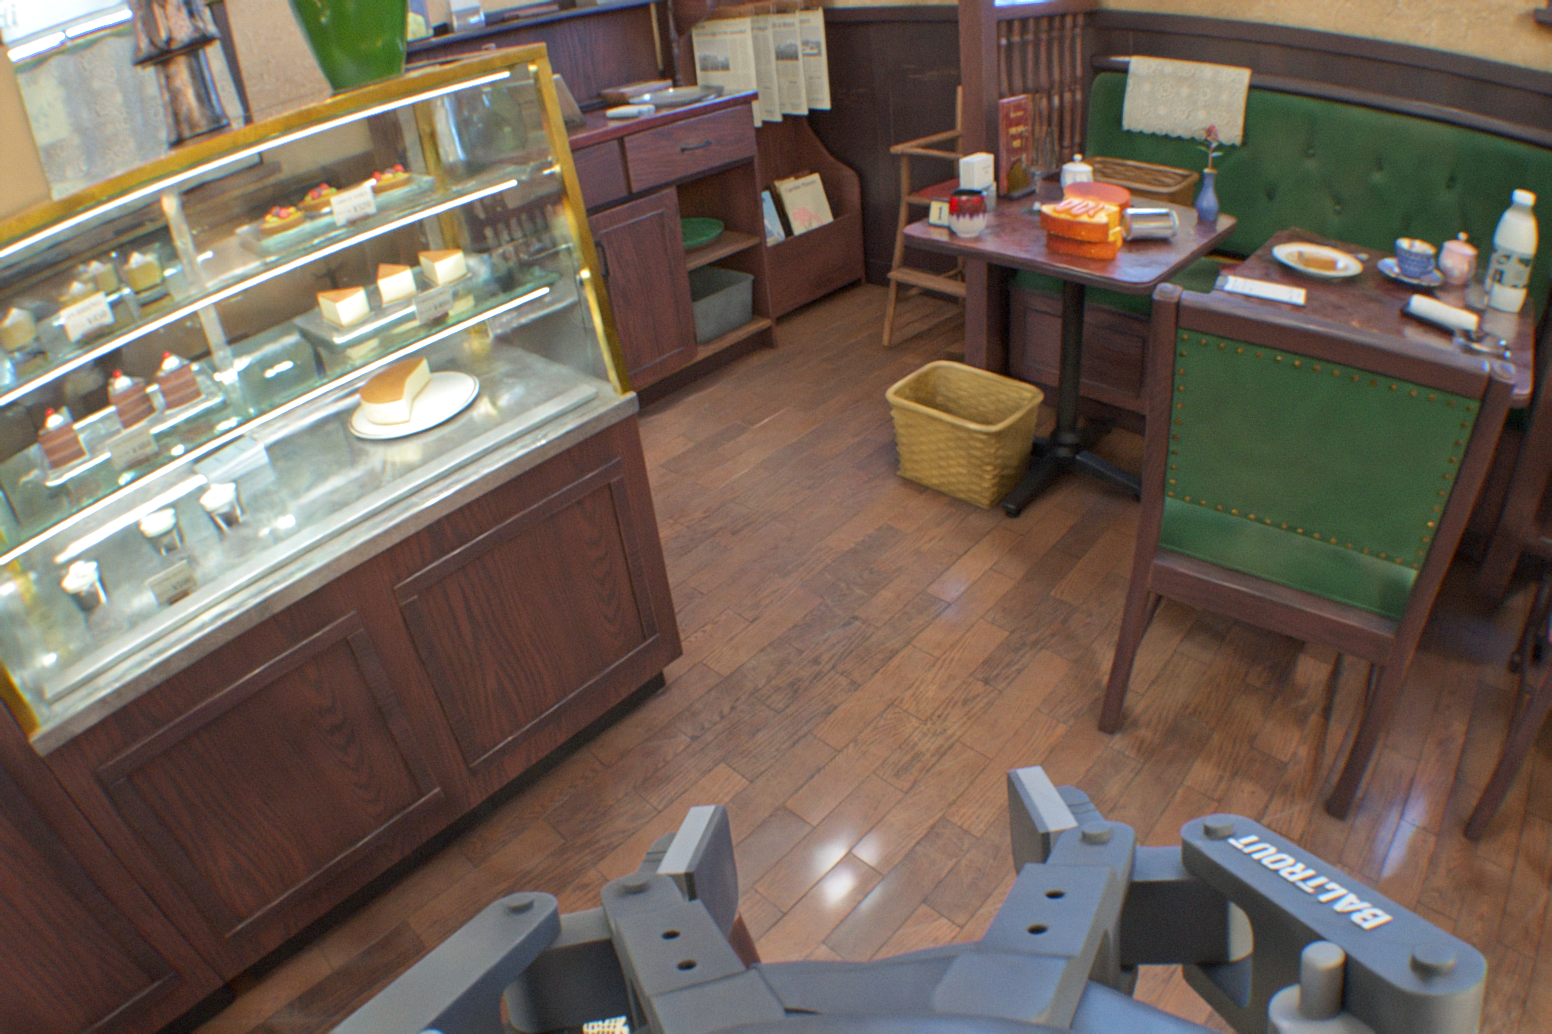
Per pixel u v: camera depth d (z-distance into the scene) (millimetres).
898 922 1265
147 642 968
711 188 2887
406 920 1328
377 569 1161
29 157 833
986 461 2046
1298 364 990
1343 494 1065
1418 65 1739
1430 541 1020
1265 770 1387
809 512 2196
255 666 1061
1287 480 1113
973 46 1975
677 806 1494
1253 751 1425
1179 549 1357
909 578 1943
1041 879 106
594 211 2336
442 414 1384
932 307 3232
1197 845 116
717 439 2553
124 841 969
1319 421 1022
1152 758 1452
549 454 1303
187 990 1088
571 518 1388
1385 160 1847
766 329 3023
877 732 1588
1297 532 1156
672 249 2557
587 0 2443
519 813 1506
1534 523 1578
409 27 2093
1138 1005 83
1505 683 1427
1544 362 1575
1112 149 2389
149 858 1002
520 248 2194
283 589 1051
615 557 1484
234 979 1227
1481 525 1682
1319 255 1594
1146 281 1548
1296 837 1265
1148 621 1562
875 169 3214
